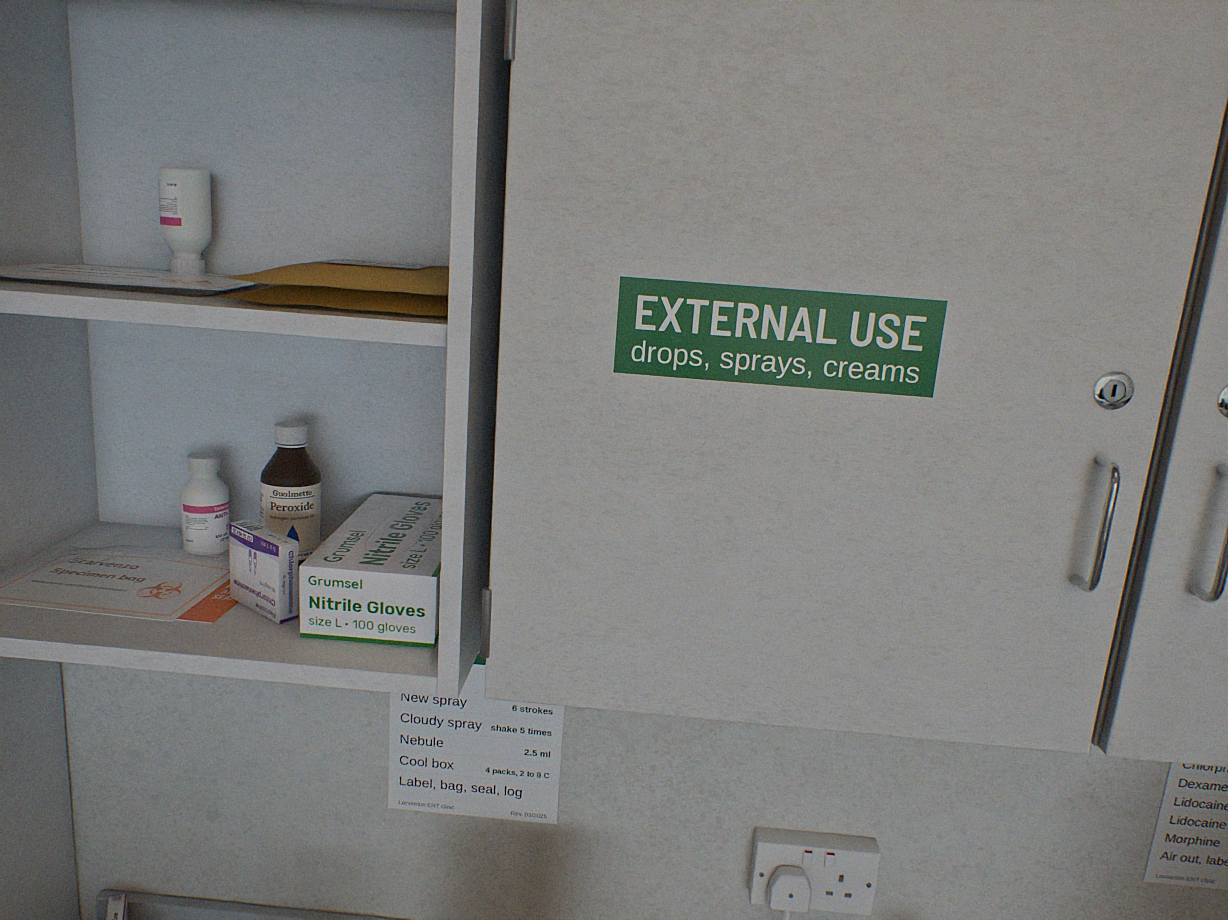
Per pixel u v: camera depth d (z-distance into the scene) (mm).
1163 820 1155
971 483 746
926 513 754
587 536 775
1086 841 1171
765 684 797
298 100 999
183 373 1076
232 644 844
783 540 766
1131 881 1180
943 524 755
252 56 991
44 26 957
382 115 998
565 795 1197
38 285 815
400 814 1217
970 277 709
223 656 822
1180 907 1185
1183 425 726
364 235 1028
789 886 1147
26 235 956
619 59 687
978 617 772
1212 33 662
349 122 1001
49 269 902
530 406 752
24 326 964
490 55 729
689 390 742
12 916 1134
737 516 763
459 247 726
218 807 1230
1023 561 759
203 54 994
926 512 754
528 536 777
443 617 799
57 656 828
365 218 1024
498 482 768
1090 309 710
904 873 1195
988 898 1197
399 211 1020
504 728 1176
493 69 745
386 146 1005
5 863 1113
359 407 1074
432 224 1021
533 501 770
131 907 1250
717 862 1207
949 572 764
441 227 1022
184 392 1082
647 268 721
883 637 781
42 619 866
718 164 701
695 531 768
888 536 760
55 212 998
